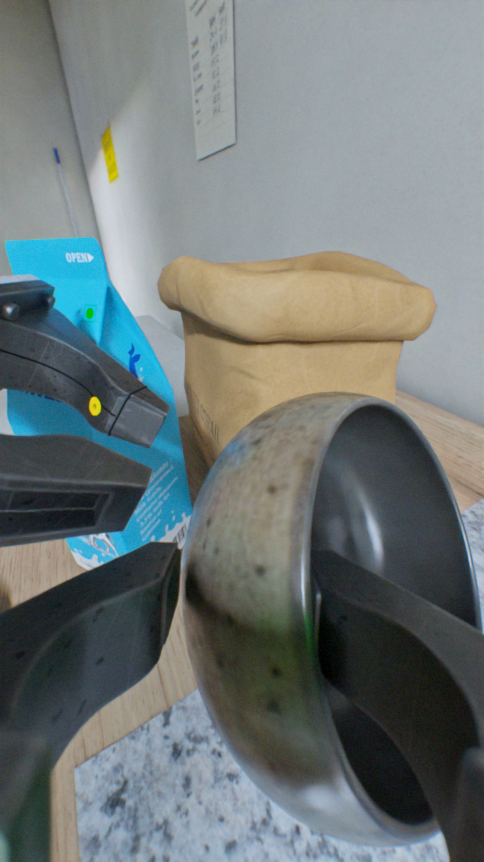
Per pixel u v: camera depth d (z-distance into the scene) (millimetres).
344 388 235
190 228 921
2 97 2000
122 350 190
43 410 189
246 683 68
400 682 58
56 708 52
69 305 173
